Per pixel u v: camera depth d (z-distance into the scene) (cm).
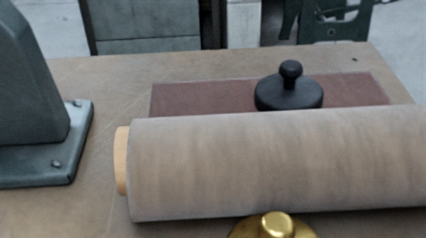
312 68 54.8
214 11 183.1
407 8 275.2
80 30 265.2
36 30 267.3
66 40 254.9
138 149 33.1
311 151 32.9
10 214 37.2
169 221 36.0
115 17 186.8
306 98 45.8
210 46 242.9
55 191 39.2
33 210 37.5
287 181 32.5
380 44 238.2
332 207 33.9
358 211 36.2
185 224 35.7
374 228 34.7
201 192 32.5
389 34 247.4
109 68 56.5
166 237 34.7
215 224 35.6
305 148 33.1
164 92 51.4
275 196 32.8
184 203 32.8
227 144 33.3
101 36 191.9
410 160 32.8
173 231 35.2
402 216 35.6
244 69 55.2
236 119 35.6
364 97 49.2
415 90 201.4
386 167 32.7
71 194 38.8
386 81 51.9
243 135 33.8
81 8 179.5
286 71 45.0
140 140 33.7
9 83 37.5
